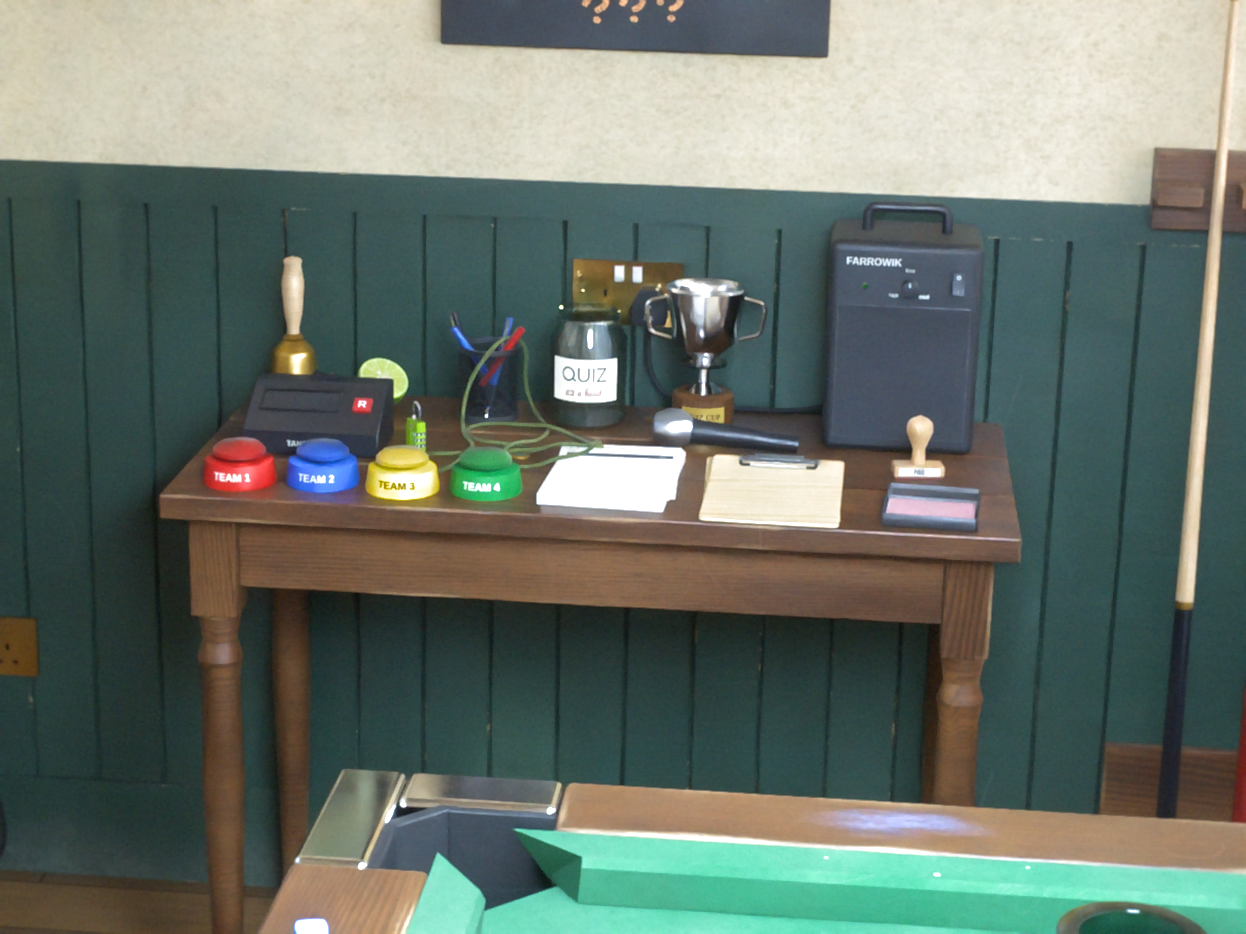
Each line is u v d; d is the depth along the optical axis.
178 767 3.615
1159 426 3.335
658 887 1.890
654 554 2.962
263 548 3.007
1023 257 3.290
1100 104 3.223
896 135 3.259
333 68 3.305
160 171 3.360
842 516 2.931
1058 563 3.402
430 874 1.857
